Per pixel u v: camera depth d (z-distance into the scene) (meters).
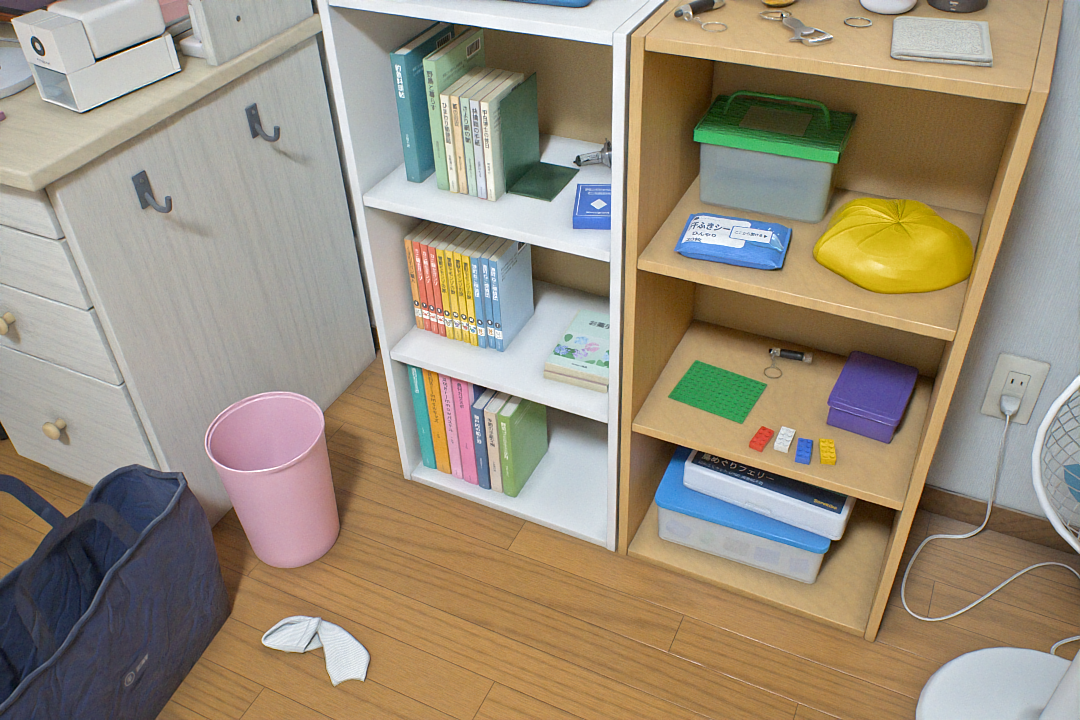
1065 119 1.174
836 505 1.428
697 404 1.405
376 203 1.351
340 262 1.801
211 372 1.548
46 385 1.509
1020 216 1.268
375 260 1.431
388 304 1.497
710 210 1.292
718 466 1.499
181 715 1.373
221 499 1.654
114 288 1.321
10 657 1.282
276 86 1.517
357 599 1.524
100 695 1.238
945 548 1.565
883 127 1.251
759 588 1.495
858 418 1.333
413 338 1.561
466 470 1.677
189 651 1.418
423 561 1.579
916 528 1.600
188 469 1.556
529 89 1.327
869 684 1.376
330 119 1.664
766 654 1.421
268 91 1.503
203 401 1.548
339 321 1.848
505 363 1.502
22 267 1.325
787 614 1.475
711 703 1.361
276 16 1.477
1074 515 1.508
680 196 1.316
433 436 1.667
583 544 1.597
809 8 1.074
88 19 1.236
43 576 1.298
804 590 1.490
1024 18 1.028
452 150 1.310
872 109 1.243
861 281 1.133
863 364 1.393
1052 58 0.940
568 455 1.741
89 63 1.254
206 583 1.420
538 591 1.524
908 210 1.186
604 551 1.584
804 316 1.479
